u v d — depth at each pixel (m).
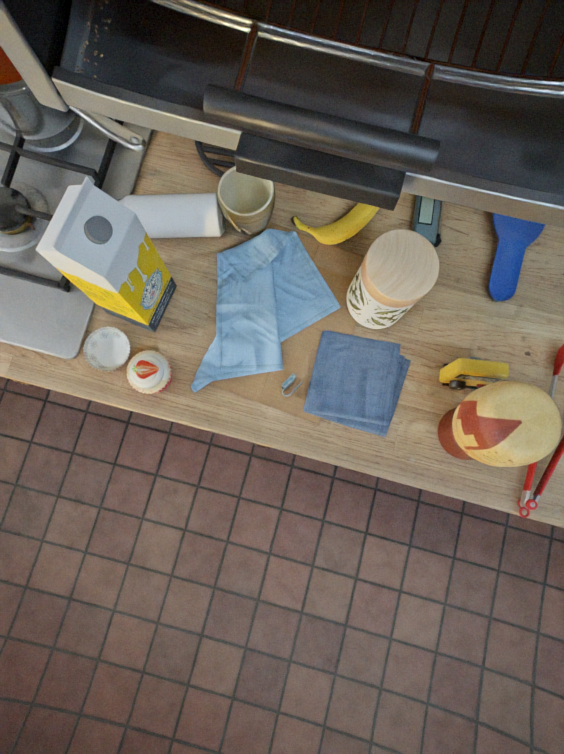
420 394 0.753
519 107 0.475
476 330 0.769
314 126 0.350
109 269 0.554
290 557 1.588
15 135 0.761
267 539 1.597
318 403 0.739
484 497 0.728
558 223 0.453
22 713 1.521
